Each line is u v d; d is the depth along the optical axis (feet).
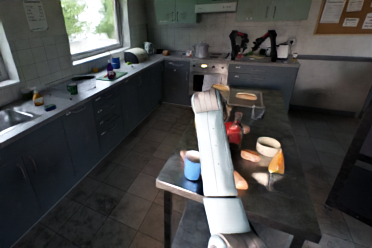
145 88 10.263
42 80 7.066
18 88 6.354
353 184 5.633
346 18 8.988
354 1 8.684
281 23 10.104
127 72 8.753
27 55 6.462
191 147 3.792
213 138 1.652
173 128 10.057
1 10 5.647
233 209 1.411
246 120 4.623
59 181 5.958
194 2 10.577
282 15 9.141
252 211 2.531
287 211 2.509
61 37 7.517
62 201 6.333
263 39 9.993
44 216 5.877
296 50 10.261
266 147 3.404
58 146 5.736
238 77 10.213
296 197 2.688
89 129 6.833
